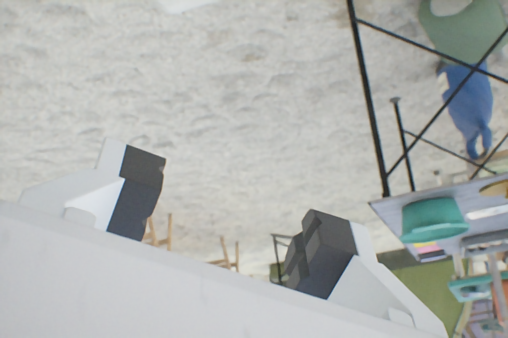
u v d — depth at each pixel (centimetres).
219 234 532.5
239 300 11.2
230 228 518.4
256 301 11.3
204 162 364.9
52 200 12.6
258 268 706.2
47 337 9.0
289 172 403.2
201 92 280.9
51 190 12.9
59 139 307.3
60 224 11.0
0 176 342.0
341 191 460.6
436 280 699.8
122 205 14.8
